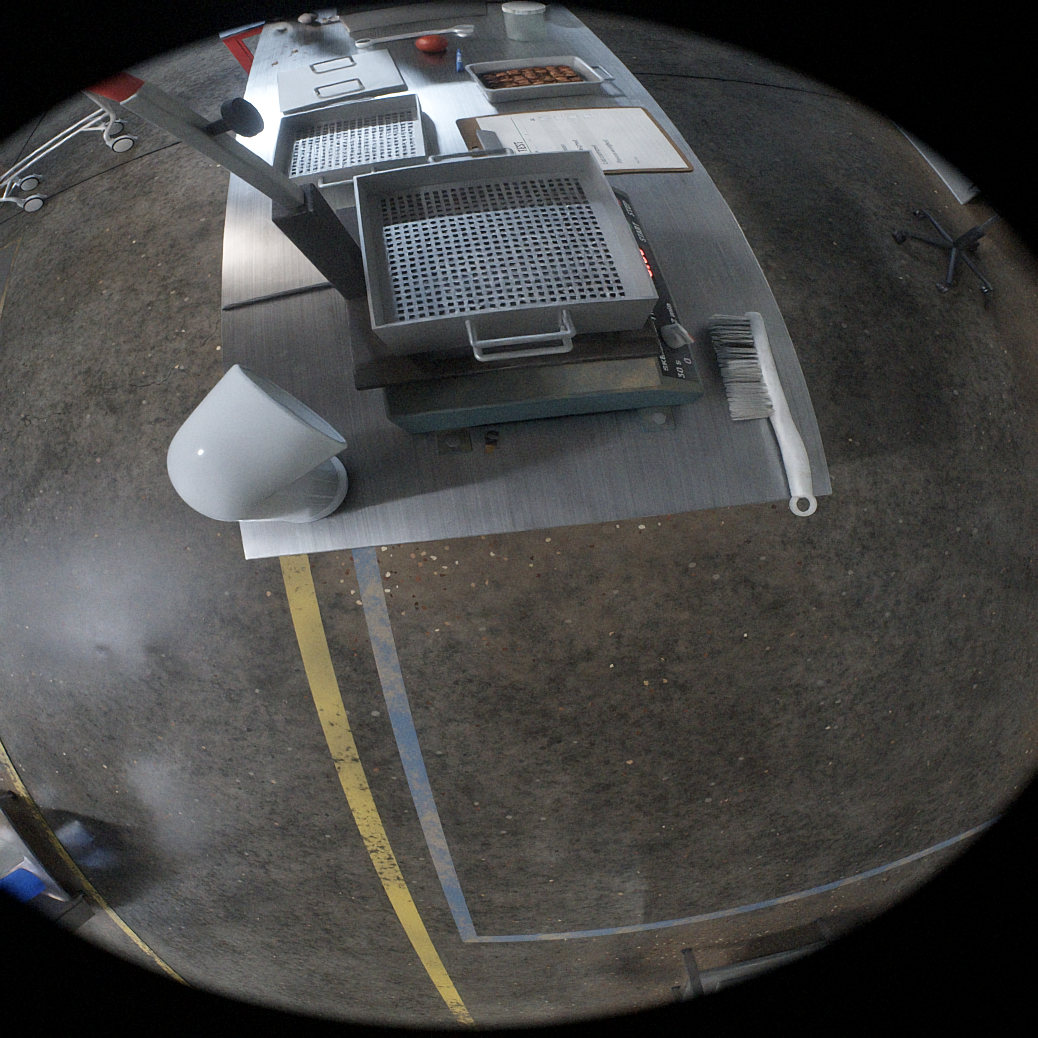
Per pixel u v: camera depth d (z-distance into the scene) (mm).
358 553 1502
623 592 1430
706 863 1389
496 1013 1464
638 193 678
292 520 685
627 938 1410
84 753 1632
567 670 1445
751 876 1366
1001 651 1273
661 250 677
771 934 1337
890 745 1324
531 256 538
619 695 1430
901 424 1332
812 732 1362
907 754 1313
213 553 1550
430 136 712
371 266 484
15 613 1654
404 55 718
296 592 1522
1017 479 1270
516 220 493
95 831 1649
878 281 1325
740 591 1395
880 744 1330
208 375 1553
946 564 1313
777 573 1383
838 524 1362
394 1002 1519
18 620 1652
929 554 1322
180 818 1589
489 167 472
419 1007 1506
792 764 1367
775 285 1371
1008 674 1264
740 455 670
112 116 1396
